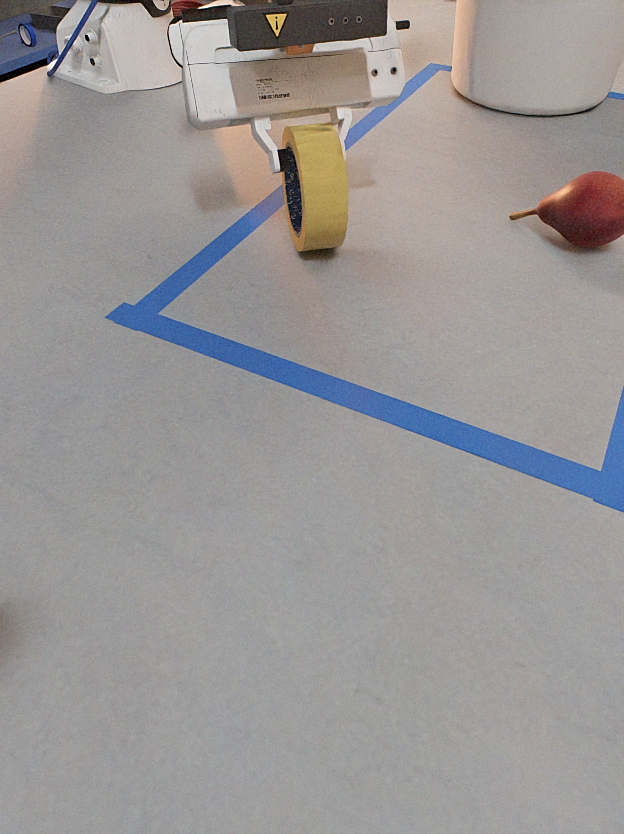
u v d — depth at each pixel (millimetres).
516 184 688
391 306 526
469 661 313
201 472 399
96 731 290
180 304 528
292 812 267
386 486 391
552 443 417
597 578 346
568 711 296
